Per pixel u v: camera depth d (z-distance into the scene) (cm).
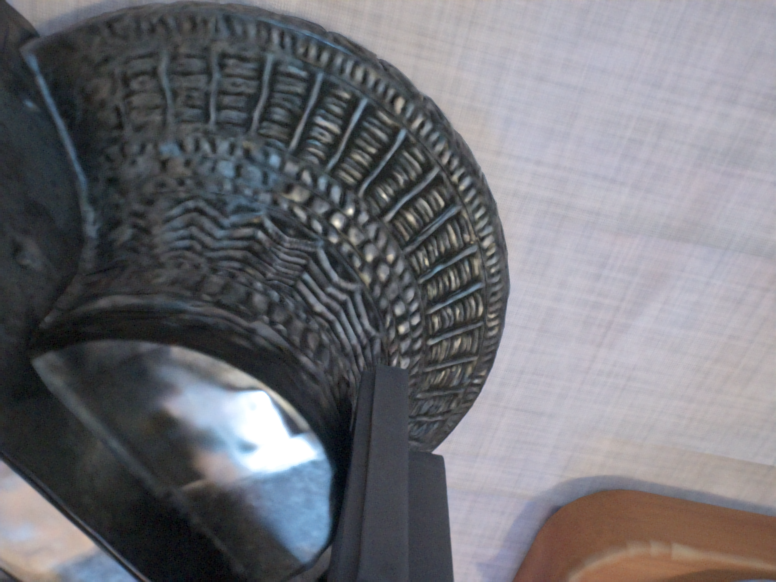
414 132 10.5
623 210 12.4
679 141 11.8
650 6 10.6
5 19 8.9
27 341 7.1
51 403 7.0
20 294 7.3
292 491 8.0
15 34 9.8
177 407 7.4
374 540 6.2
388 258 10.4
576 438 15.2
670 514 15.2
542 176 12.0
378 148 10.3
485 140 11.6
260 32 9.7
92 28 9.7
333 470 7.8
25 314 7.2
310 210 9.7
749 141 11.8
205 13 9.6
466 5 10.5
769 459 15.7
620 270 13.0
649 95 11.3
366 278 10.1
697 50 11.0
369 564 6.0
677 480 16.0
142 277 8.1
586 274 13.0
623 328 13.7
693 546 14.5
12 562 8.3
